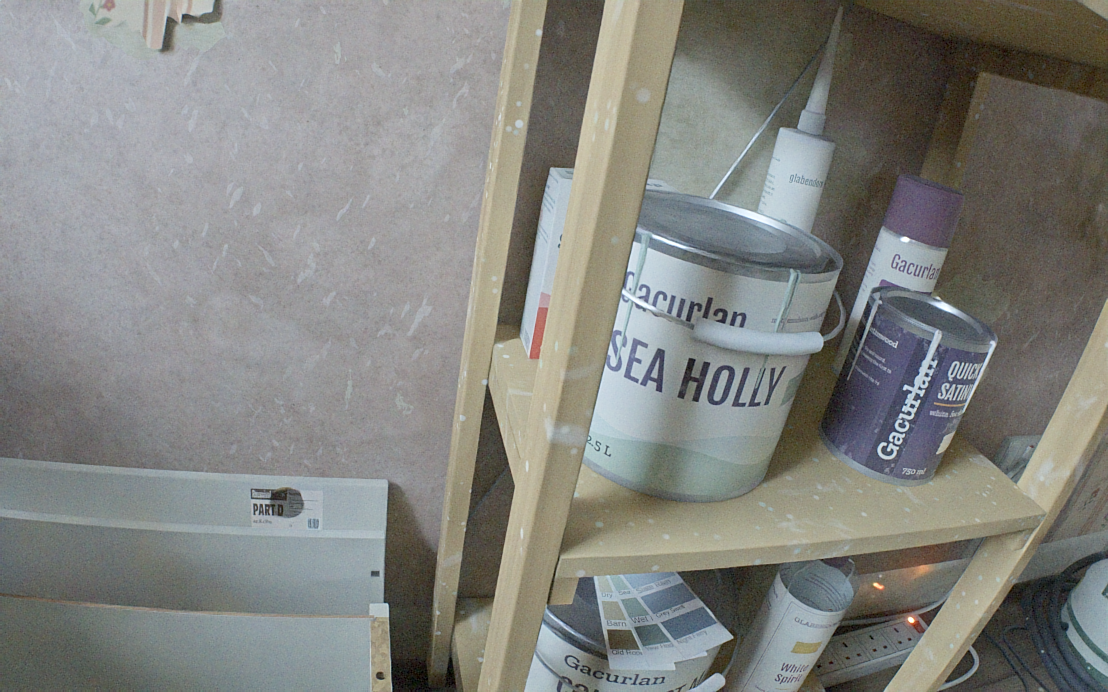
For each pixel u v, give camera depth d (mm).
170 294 524
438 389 621
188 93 458
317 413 605
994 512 444
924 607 997
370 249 547
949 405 431
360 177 518
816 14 530
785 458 471
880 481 461
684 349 365
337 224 531
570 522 372
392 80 489
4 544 540
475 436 596
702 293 350
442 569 663
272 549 611
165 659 474
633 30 232
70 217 475
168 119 463
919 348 422
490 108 515
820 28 537
